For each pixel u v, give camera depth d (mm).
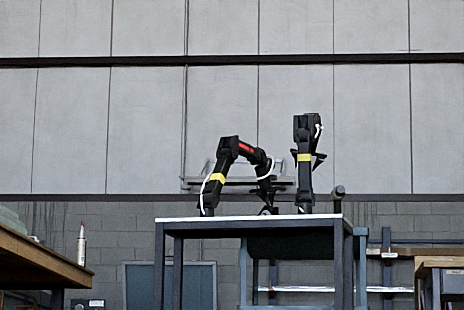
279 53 13967
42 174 13887
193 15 14145
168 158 13792
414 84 13730
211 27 14090
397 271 13107
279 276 13214
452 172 13456
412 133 13598
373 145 13591
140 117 13929
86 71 14143
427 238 13155
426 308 6673
